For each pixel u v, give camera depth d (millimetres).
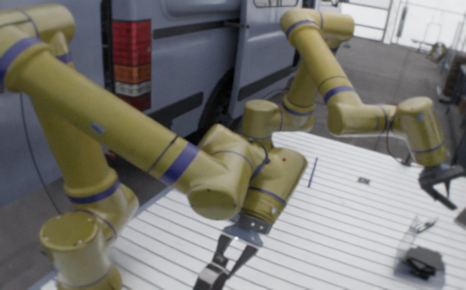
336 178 1599
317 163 1717
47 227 784
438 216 1335
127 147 589
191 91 2460
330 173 1637
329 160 1754
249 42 2544
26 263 1747
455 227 1292
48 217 2134
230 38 2640
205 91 2634
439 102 5272
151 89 2055
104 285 867
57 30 684
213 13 2288
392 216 1351
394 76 6589
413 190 1541
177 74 2225
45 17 647
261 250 1144
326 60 1019
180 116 2474
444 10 9788
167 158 597
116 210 923
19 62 530
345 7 11348
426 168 845
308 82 1461
